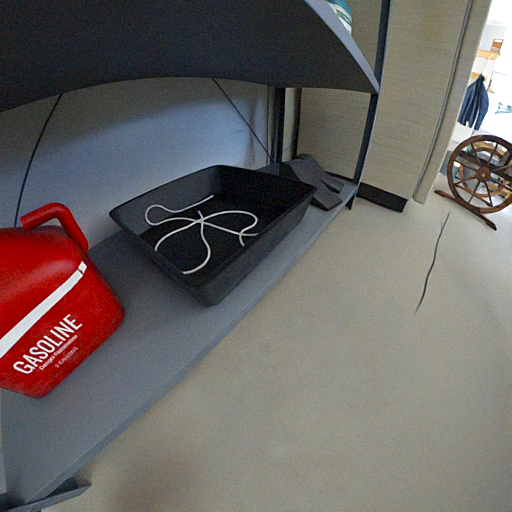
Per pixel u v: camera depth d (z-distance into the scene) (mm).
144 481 142
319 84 472
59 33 53
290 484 157
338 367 299
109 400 156
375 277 463
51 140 215
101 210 386
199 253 356
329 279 463
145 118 362
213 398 264
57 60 85
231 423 234
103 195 375
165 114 396
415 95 418
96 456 151
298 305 408
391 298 407
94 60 125
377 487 130
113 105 283
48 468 69
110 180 373
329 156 830
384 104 522
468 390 199
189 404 253
